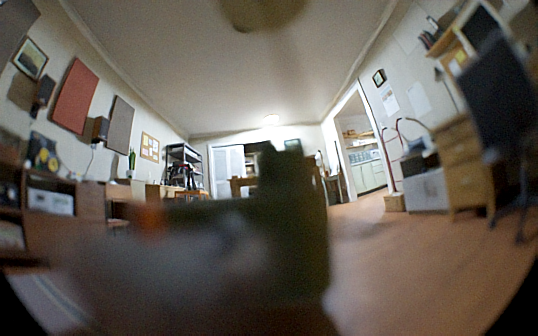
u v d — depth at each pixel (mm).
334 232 1585
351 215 2144
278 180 705
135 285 84
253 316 267
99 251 126
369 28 1904
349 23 1846
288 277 431
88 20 968
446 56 952
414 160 1446
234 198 557
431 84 1258
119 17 1173
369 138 4831
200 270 143
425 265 415
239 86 2971
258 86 3058
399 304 277
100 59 1450
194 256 189
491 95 264
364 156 4310
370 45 2171
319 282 422
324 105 4149
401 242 789
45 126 661
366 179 3908
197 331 85
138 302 67
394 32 1606
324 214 258
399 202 1475
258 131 4859
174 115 3515
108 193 1124
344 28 1934
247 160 4962
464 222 494
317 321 365
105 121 1463
